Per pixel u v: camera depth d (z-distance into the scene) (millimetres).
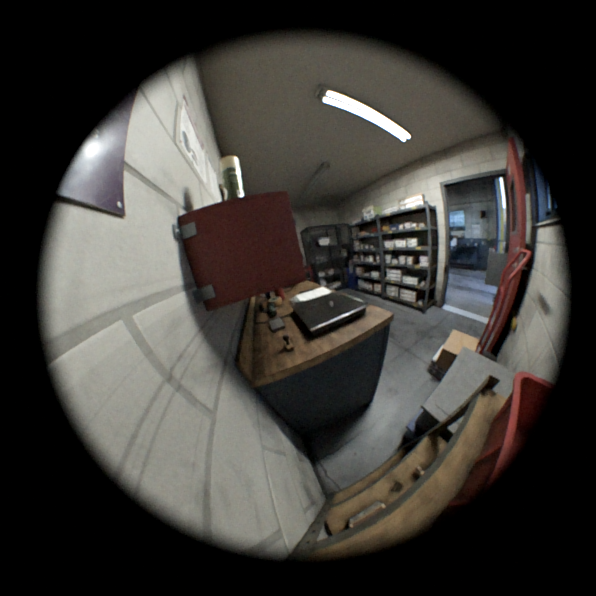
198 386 140
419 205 1182
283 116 534
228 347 321
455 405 248
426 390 692
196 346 180
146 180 80
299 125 661
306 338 498
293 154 1096
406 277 1845
